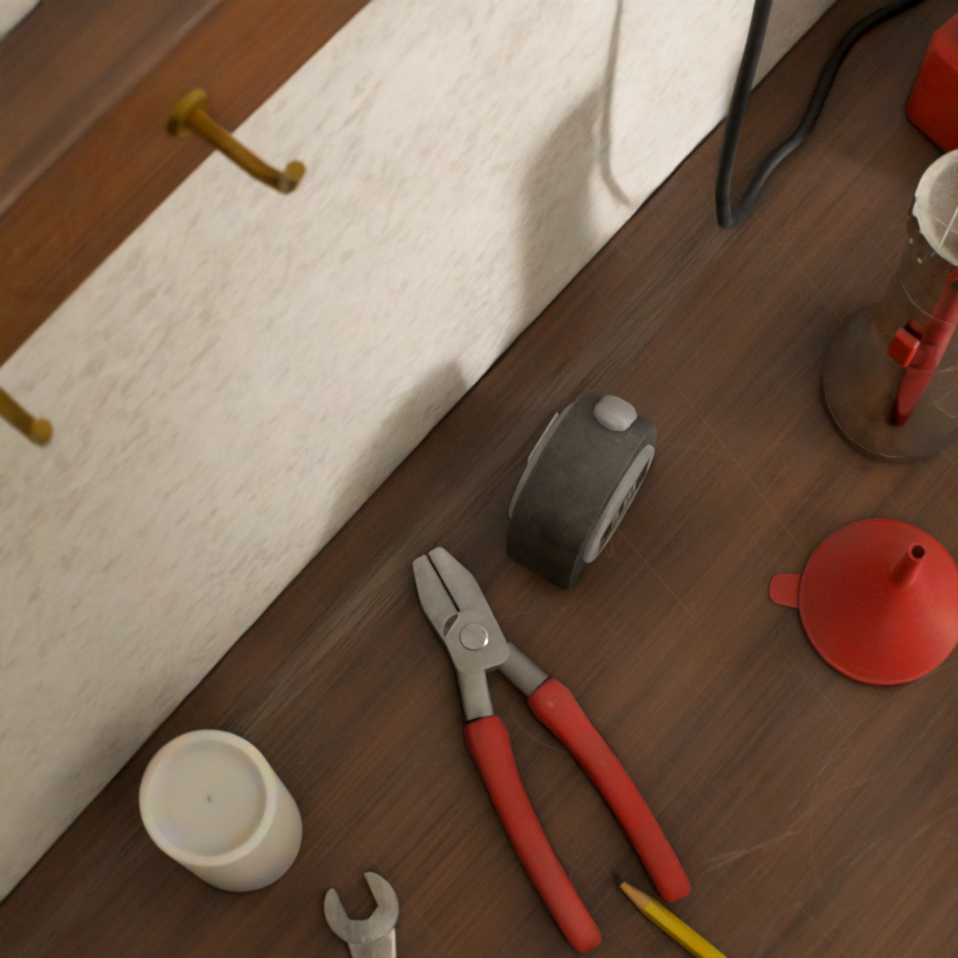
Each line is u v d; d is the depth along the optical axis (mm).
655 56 734
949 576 797
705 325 845
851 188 868
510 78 624
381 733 787
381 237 627
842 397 809
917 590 768
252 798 696
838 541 805
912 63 889
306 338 633
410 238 650
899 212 864
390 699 792
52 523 559
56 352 488
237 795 696
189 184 487
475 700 780
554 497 756
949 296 692
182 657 752
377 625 801
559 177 739
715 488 822
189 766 699
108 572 624
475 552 812
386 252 640
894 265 856
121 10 371
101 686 693
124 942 758
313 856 771
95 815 774
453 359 787
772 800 781
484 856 772
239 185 512
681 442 828
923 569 775
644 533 815
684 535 815
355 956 753
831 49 891
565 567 775
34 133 362
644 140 799
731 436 830
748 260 855
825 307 849
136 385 544
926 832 778
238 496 681
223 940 759
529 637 801
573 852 773
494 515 817
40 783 707
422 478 821
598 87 704
